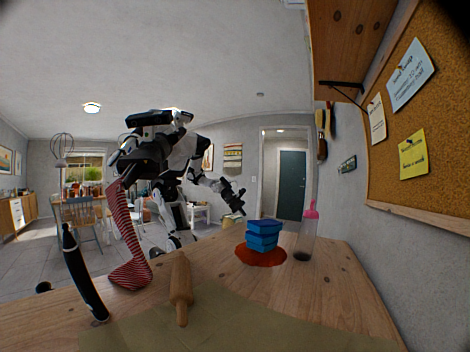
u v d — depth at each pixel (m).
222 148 2.896
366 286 0.151
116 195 0.198
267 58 0.828
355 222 0.382
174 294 0.179
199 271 0.311
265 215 4.094
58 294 0.095
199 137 0.897
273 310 0.180
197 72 1.187
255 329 0.144
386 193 0.167
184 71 1.142
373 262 0.187
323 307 0.154
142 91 1.418
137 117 0.235
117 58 0.609
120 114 1.956
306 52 0.566
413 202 0.072
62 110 0.933
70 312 0.082
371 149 0.229
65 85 0.539
